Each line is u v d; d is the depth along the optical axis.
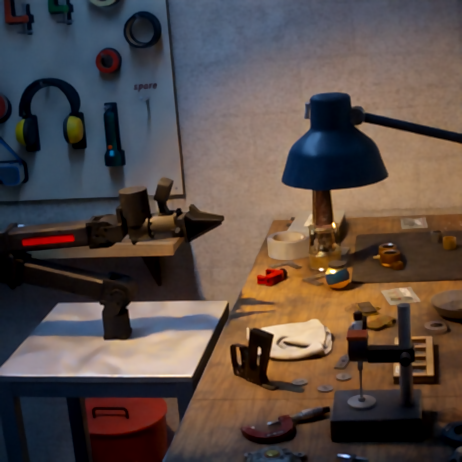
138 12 3.042
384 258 2.605
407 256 2.676
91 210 3.247
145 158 3.155
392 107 3.018
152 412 3.147
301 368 2.070
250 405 1.927
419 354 2.039
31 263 2.404
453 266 2.570
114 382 2.216
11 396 2.265
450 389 1.917
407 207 3.088
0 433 3.512
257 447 1.767
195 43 3.061
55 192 3.229
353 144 1.453
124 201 2.314
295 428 1.823
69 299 3.338
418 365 1.992
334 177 1.440
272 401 1.936
